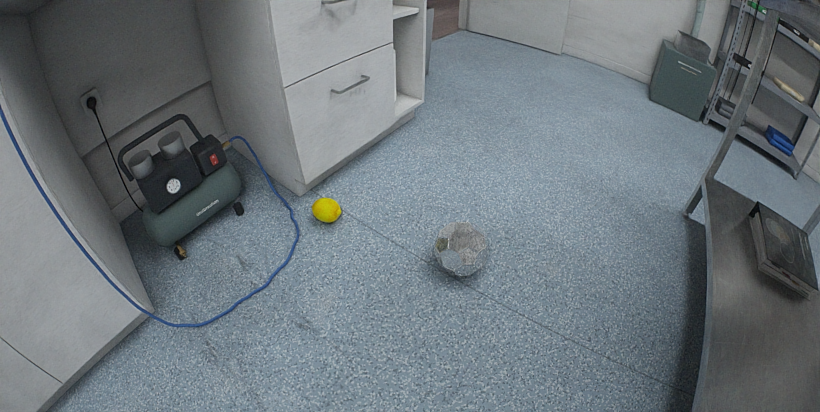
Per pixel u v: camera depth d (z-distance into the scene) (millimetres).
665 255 878
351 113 1048
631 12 1855
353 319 764
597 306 769
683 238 927
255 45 769
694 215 1011
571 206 1067
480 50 2278
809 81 1012
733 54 1380
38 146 346
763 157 1385
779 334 394
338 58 901
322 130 971
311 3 737
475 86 1775
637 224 992
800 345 339
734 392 343
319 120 944
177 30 886
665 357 617
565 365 653
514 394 611
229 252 899
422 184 1150
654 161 1284
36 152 326
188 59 976
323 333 729
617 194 1112
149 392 521
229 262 871
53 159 425
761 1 475
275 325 734
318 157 1002
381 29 991
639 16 1831
